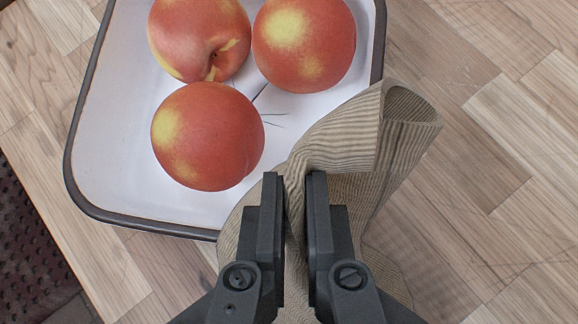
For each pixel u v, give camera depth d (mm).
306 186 134
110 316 288
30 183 321
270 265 112
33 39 356
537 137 285
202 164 231
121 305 289
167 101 240
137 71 310
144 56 315
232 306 98
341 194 166
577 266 261
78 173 252
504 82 298
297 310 203
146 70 317
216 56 275
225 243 195
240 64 286
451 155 289
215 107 231
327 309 111
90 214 238
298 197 135
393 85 149
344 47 249
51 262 1217
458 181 284
